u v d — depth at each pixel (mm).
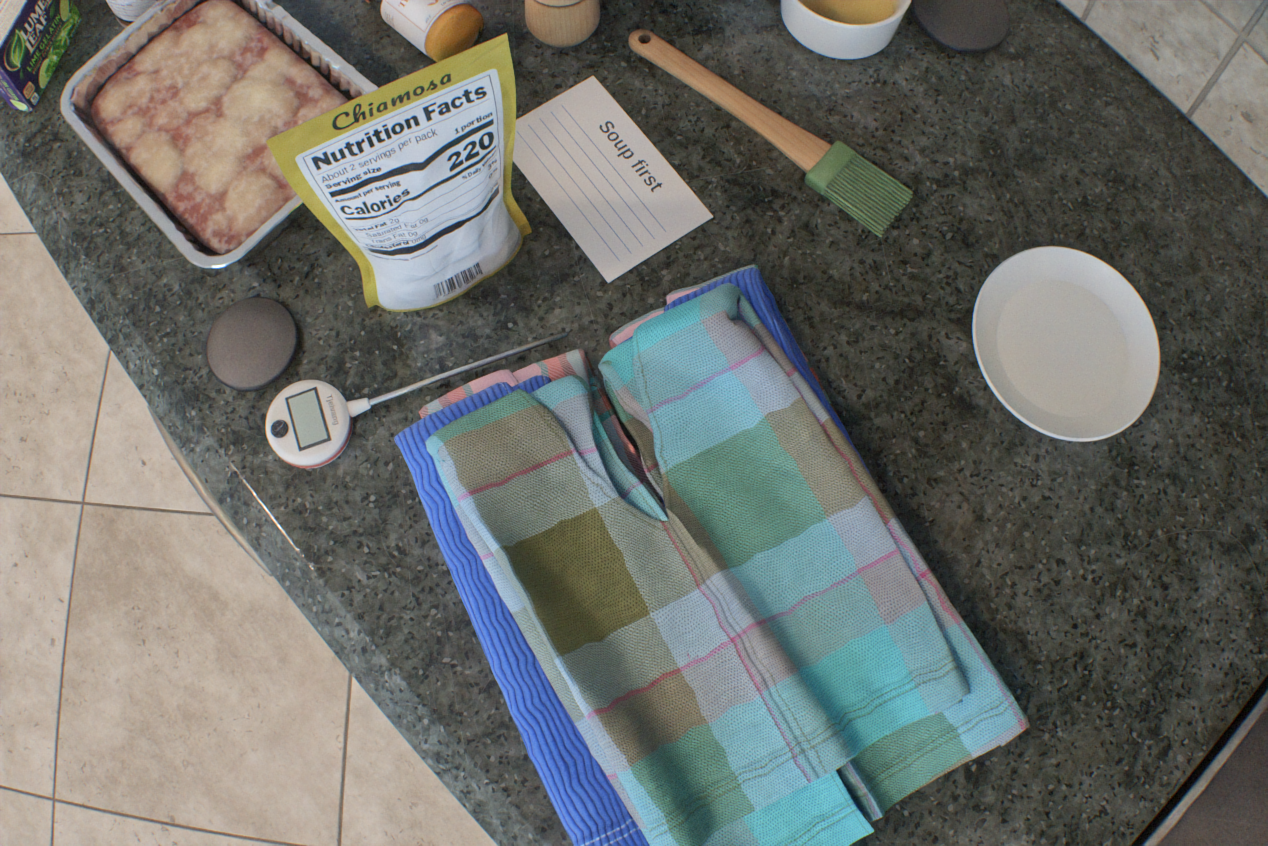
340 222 562
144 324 668
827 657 581
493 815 584
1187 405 638
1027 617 603
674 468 606
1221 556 609
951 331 655
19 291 1689
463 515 588
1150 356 633
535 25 683
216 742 1469
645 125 701
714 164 691
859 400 643
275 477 636
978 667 562
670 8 729
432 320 663
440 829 1432
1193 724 579
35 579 1541
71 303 1678
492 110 542
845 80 709
